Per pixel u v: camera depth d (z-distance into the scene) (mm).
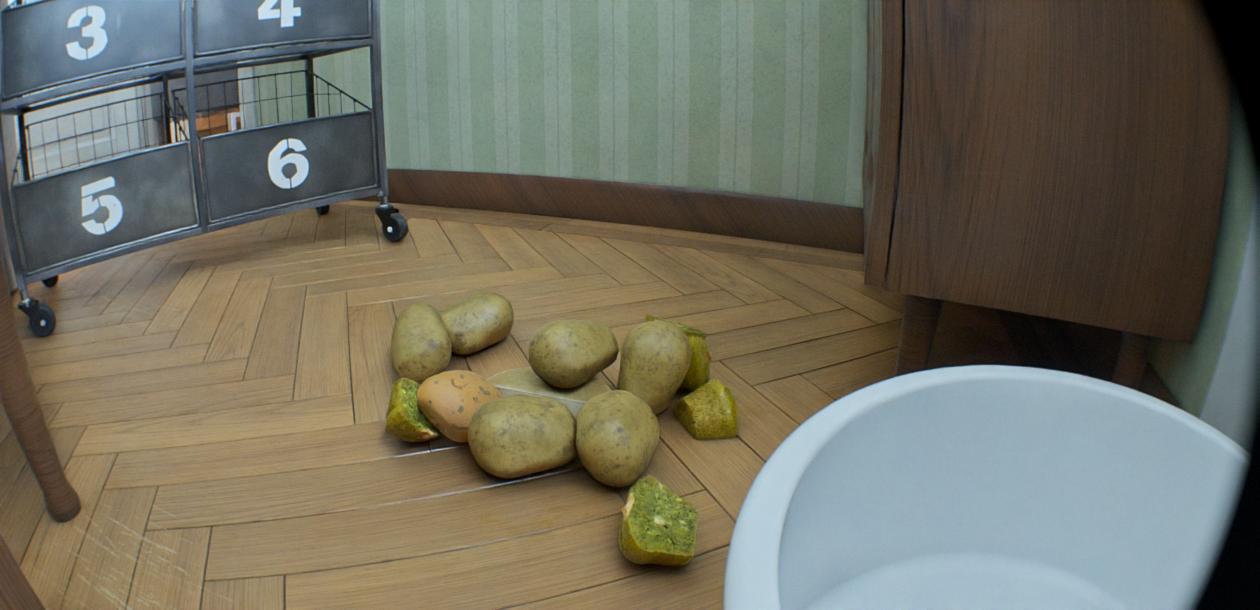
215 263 1152
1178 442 253
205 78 1951
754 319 857
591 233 1283
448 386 549
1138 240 370
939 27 406
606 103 1291
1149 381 454
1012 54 383
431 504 498
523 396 551
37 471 385
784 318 859
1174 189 336
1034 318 830
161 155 887
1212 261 344
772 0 1071
